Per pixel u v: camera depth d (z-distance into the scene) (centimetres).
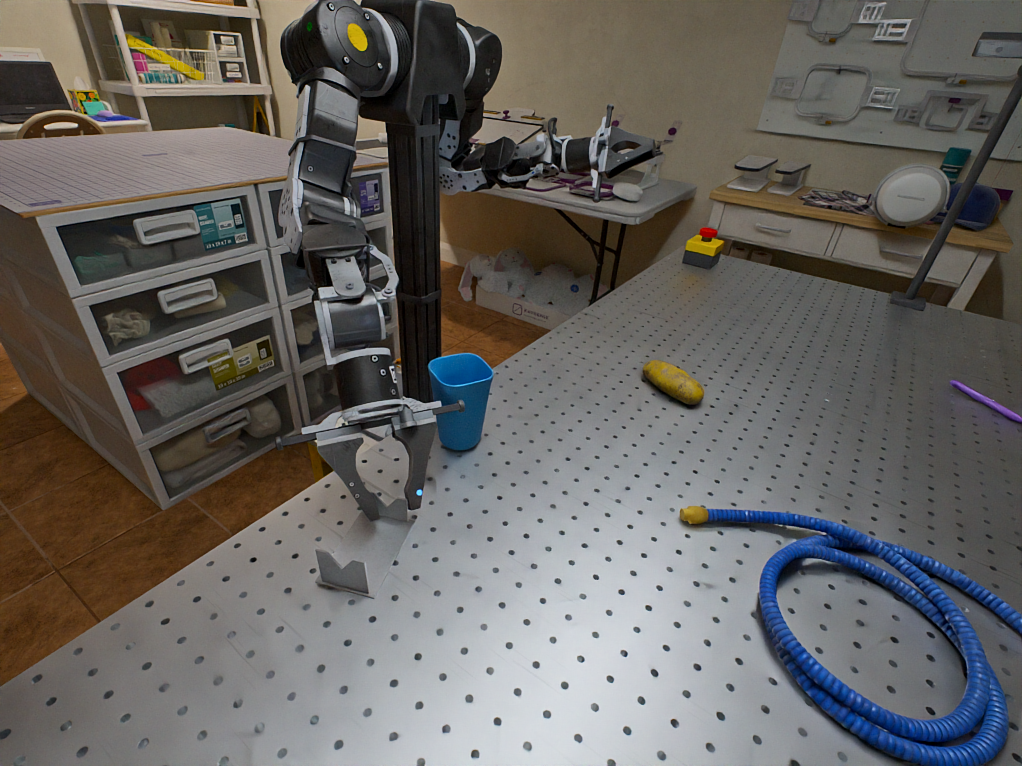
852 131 195.8
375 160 172.8
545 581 45.8
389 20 69.0
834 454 63.7
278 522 49.7
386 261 53.8
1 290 151.5
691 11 210.8
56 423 181.4
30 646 115.9
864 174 201.3
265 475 165.7
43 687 36.1
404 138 81.5
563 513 52.8
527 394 71.0
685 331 90.9
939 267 165.6
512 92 269.2
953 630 42.7
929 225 165.0
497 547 48.7
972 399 76.8
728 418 68.9
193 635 39.9
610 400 71.0
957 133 179.9
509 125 237.7
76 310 115.9
